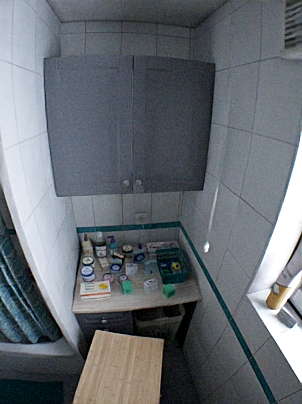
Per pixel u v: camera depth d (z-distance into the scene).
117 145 0.903
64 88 0.750
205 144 0.963
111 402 0.609
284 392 0.390
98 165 0.920
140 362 0.802
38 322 0.928
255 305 0.629
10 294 0.852
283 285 0.548
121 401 0.617
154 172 0.983
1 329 0.910
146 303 1.061
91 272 1.176
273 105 0.512
